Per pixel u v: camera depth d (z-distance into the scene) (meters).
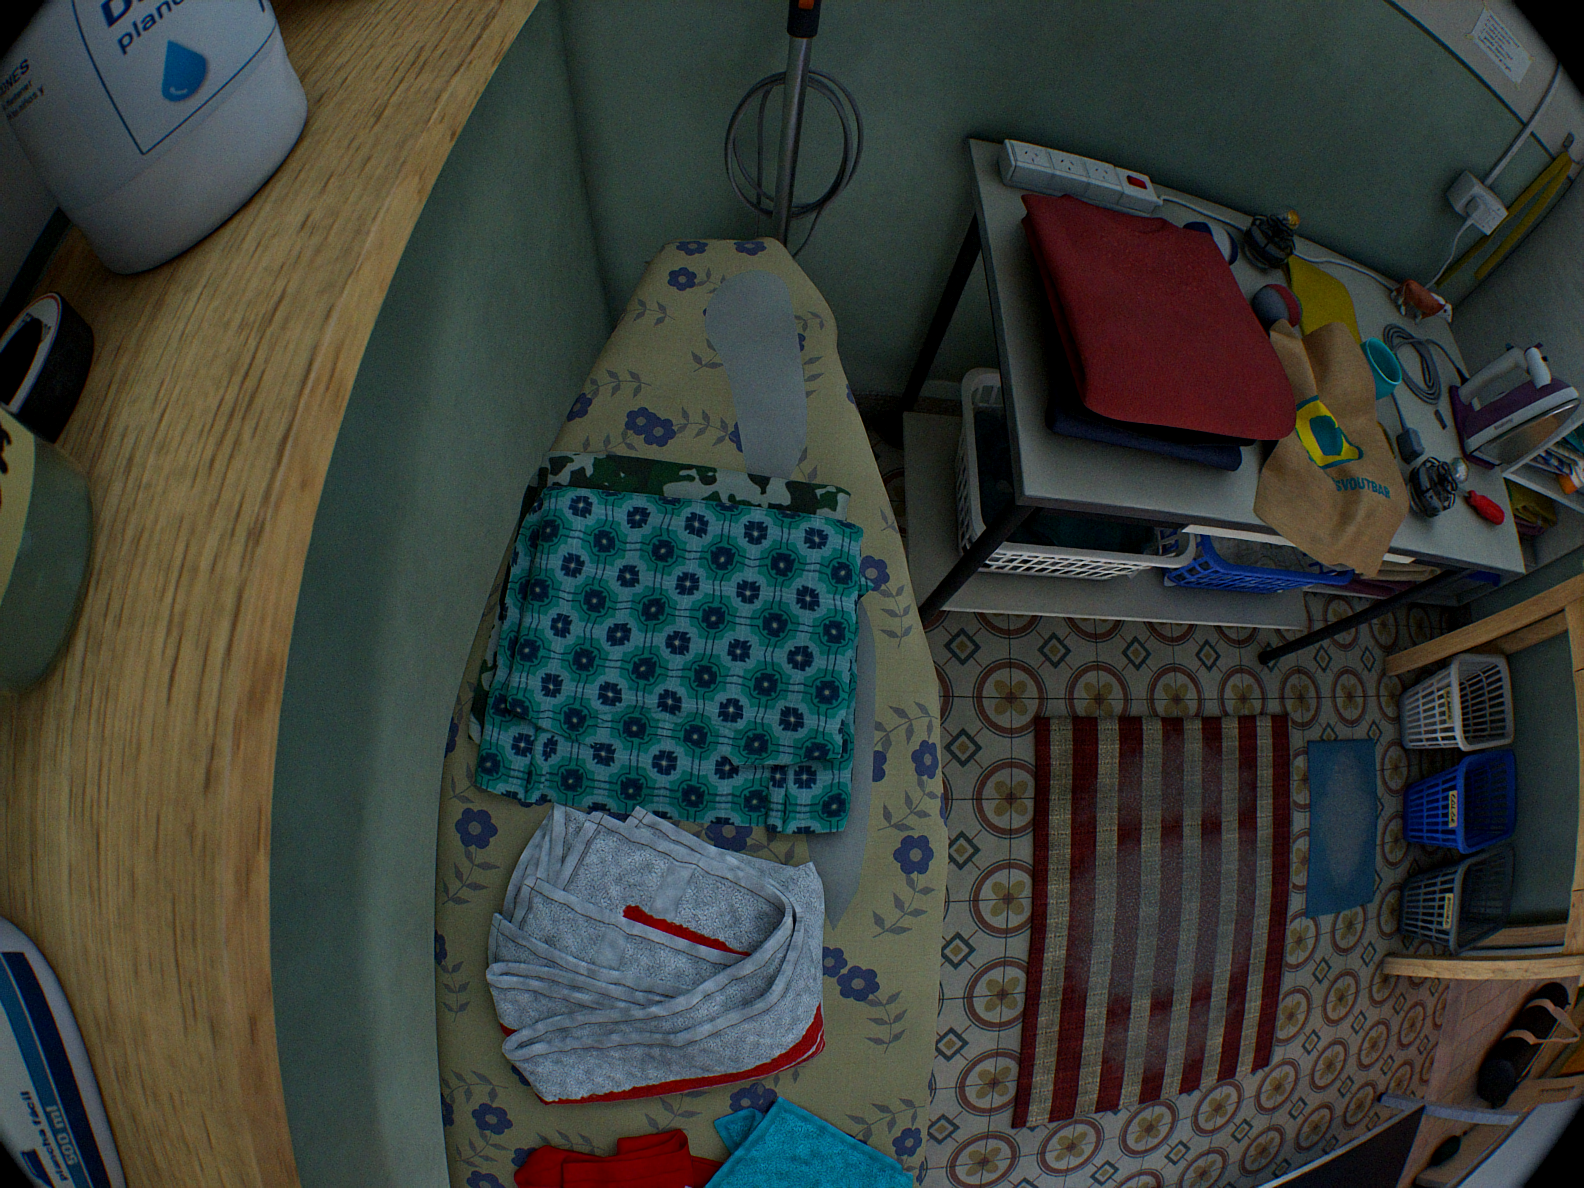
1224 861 1.370
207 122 0.111
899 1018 0.470
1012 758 1.418
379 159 0.149
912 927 0.492
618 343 0.603
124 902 0.095
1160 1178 1.142
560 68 0.717
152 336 0.131
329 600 0.425
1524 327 0.701
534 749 0.502
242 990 0.099
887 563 0.568
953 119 0.824
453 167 0.509
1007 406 0.735
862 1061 0.460
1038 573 1.320
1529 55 0.245
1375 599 1.593
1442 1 0.313
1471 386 0.771
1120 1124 1.191
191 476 0.121
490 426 0.724
